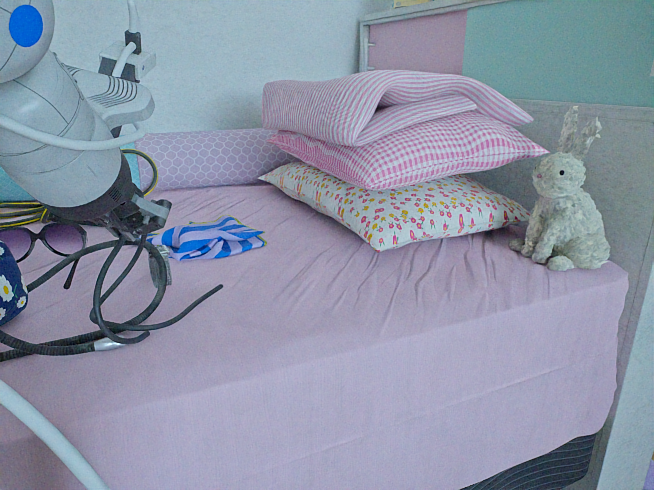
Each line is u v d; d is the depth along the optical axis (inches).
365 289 26.13
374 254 31.09
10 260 22.07
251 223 37.54
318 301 24.76
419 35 47.70
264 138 48.93
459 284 26.70
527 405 27.85
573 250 28.48
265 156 48.55
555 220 28.64
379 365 21.81
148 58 16.67
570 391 29.39
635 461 36.55
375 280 27.25
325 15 54.99
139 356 19.91
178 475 18.84
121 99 14.65
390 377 22.35
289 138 40.47
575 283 27.44
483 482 28.88
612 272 28.97
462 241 33.65
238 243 32.70
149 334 21.38
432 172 29.29
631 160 29.54
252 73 53.44
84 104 12.32
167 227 36.50
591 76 31.31
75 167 12.82
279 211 40.71
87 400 17.37
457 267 29.03
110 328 21.32
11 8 7.96
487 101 32.59
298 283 26.65
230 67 52.24
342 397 21.41
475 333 24.00
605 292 27.84
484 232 35.53
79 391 17.69
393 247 29.15
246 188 48.33
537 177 28.55
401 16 48.56
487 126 30.85
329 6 54.88
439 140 29.58
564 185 27.75
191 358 19.74
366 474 23.68
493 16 38.00
